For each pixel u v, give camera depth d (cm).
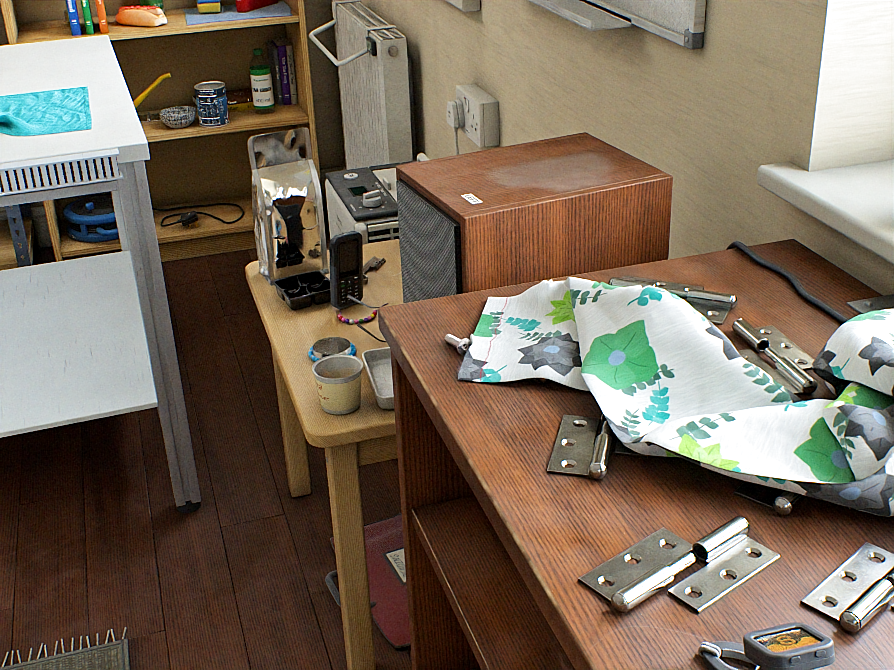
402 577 200.1
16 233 335.6
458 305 107.8
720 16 131.9
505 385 93.8
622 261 125.6
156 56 338.8
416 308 107.6
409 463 113.6
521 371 93.5
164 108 346.1
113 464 242.1
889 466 73.7
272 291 198.5
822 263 113.3
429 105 261.2
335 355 162.9
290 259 199.9
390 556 205.5
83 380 226.8
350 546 169.0
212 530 219.9
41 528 222.5
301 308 191.4
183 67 342.6
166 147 351.5
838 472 77.7
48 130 198.5
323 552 212.5
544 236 119.8
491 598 103.2
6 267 315.0
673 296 92.0
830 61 115.0
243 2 323.7
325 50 279.3
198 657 188.7
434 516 114.6
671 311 90.9
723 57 132.8
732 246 118.2
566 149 133.2
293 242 198.8
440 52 245.3
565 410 89.9
